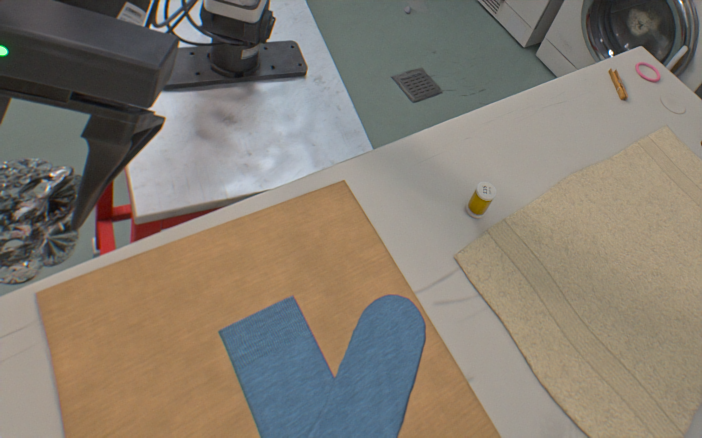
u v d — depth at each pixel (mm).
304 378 604
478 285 745
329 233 724
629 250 867
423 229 778
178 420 553
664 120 1124
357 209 759
